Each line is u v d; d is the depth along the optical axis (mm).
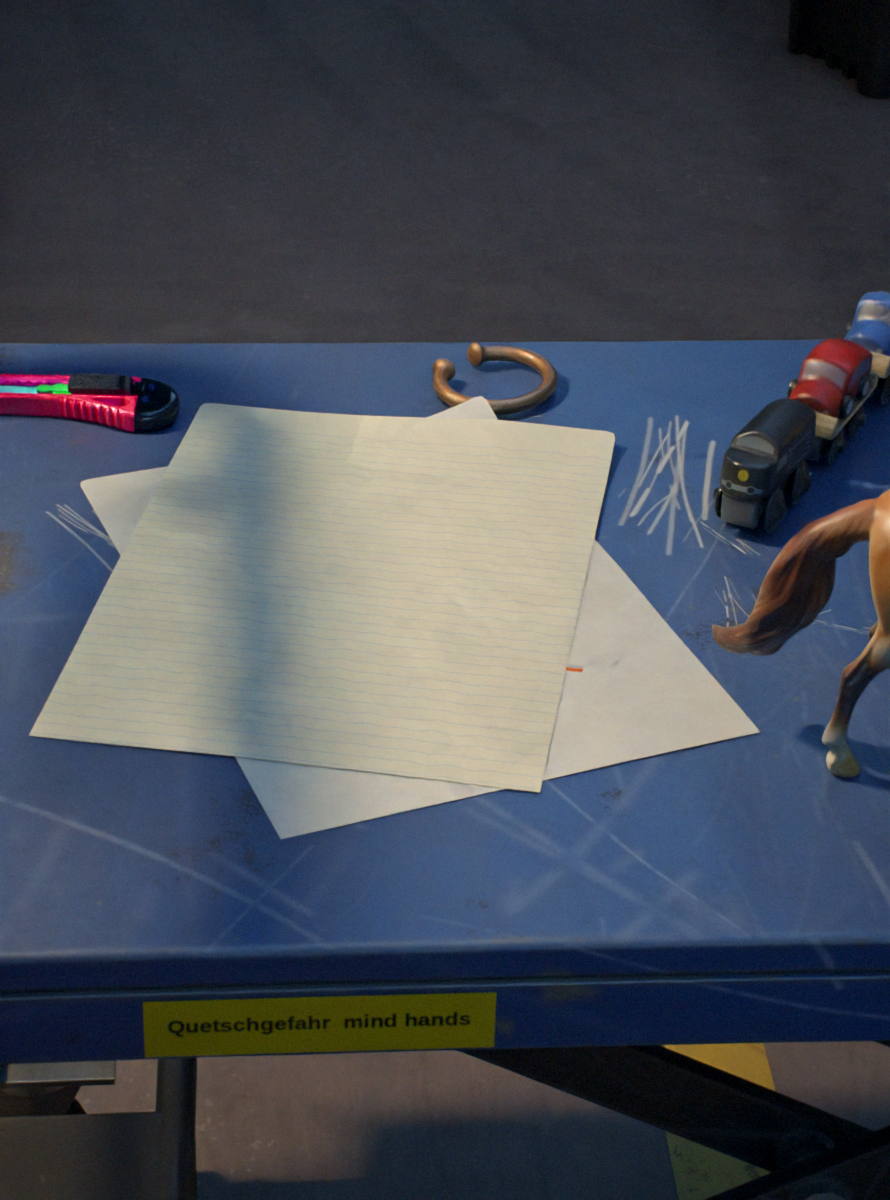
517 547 1177
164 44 3406
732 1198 1133
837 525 993
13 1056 949
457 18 3529
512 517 1200
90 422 1273
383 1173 1660
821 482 1243
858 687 1011
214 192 2999
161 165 3062
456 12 3549
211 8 3530
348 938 941
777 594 1012
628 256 2883
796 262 2881
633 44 3462
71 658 1092
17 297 2744
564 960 947
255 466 1237
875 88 3305
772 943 950
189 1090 1392
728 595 1152
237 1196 1639
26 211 2934
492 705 1069
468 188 3033
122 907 953
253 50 3399
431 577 1154
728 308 2775
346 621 1121
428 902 960
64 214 2931
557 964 948
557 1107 1716
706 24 3536
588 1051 1117
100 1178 1334
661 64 3401
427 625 1120
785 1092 1735
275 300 2759
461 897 963
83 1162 1343
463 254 2874
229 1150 1673
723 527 1204
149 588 1139
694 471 1249
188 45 3406
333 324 2714
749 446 1186
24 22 3456
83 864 974
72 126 3155
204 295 2763
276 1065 1742
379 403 1300
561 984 950
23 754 1033
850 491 1237
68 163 3057
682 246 2910
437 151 3126
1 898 955
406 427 1272
